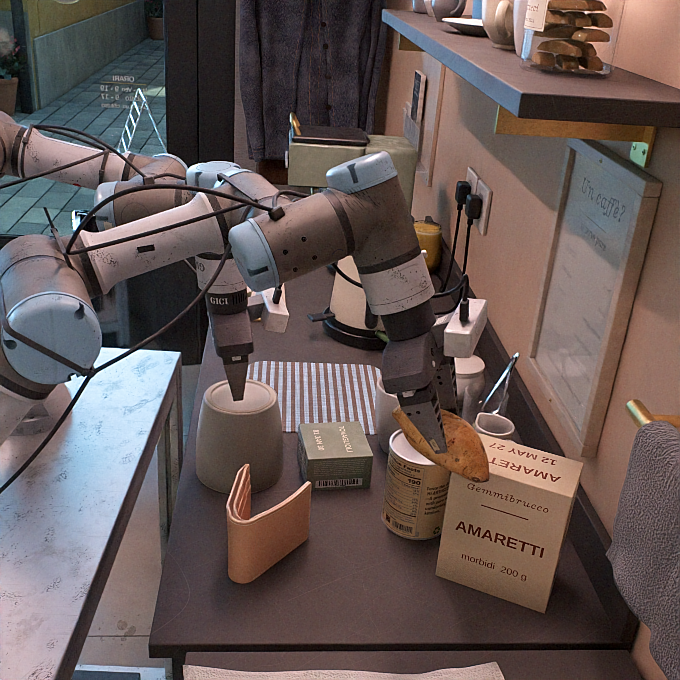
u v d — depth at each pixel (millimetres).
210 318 947
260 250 680
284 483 1046
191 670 760
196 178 870
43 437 1116
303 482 1051
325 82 2771
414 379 714
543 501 816
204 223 762
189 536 940
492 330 1385
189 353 2383
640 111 696
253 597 859
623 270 852
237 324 926
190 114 3266
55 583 869
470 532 868
